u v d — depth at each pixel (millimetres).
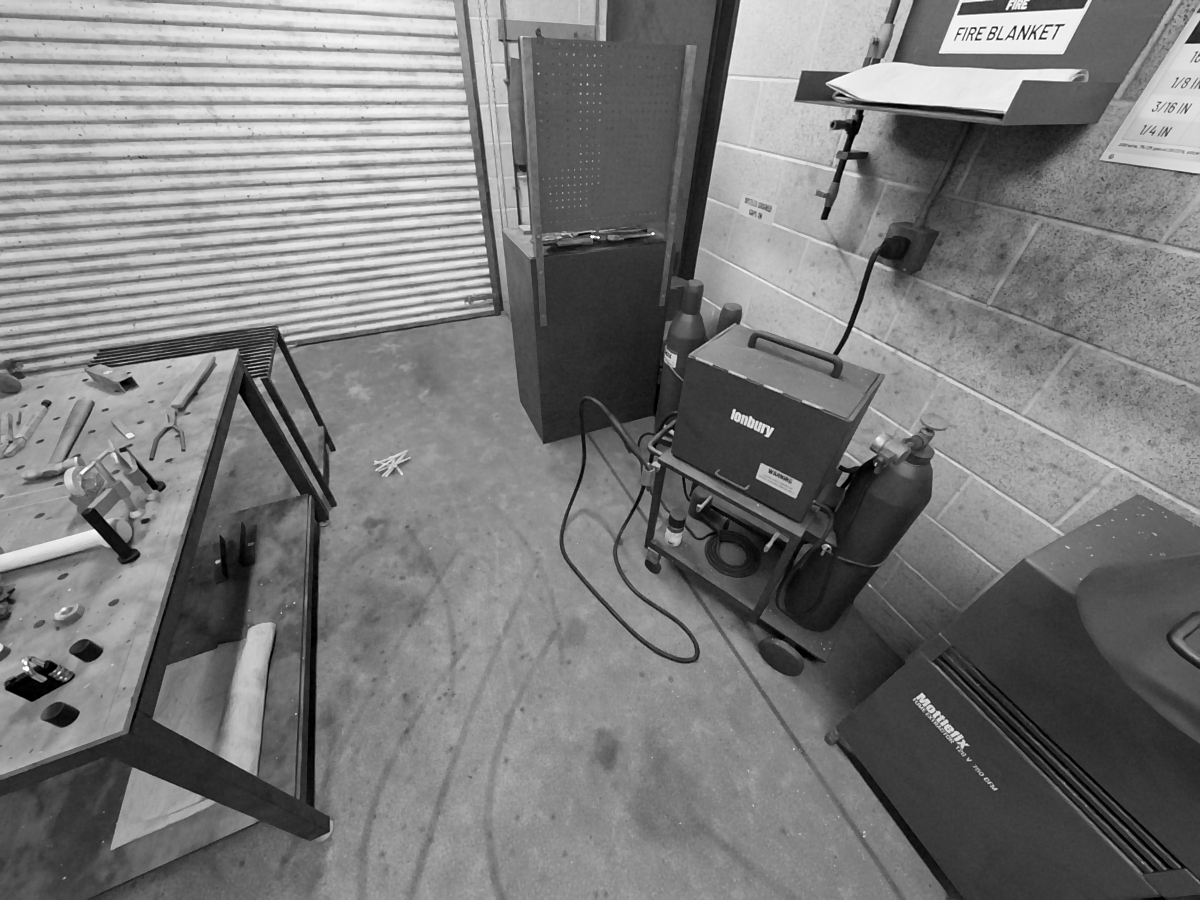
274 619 1445
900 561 1523
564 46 1457
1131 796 720
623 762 1355
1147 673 524
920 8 1052
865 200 1319
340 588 1768
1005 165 1012
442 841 1207
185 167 2432
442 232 3153
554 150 1630
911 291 1267
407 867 1166
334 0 2296
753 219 1730
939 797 1064
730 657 1605
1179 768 658
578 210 1797
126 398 1248
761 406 1163
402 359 3105
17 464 1042
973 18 971
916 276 1246
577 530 2019
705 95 3507
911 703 1070
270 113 2442
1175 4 759
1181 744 649
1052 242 974
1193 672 497
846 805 1290
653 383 2528
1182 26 757
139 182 2402
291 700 1267
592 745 1387
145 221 2500
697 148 3741
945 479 1313
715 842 1221
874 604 1667
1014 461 1142
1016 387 1099
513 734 1403
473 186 3062
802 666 1480
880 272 1333
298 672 1324
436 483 2216
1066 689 766
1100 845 778
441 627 1659
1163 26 776
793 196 1540
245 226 2688
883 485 1126
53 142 2200
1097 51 825
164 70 2210
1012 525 1183
